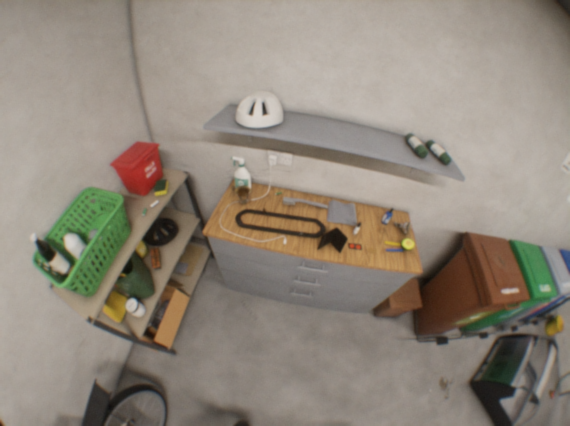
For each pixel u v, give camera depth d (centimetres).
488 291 81.2
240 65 88.7
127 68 85.6
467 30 53.5
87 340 72.9
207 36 79.2
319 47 77.9
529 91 56.9
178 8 68.4
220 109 106.8
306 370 126.7
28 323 35.3
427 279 189.2
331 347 141.2
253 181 138.9
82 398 49.5
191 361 120.5
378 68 78.9
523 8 30.2
